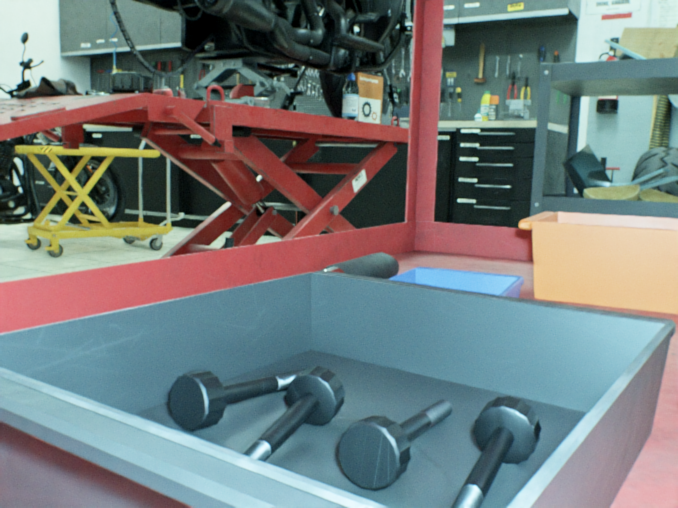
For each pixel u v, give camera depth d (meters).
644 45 1.758
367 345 0.376
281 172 2.712
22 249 4.105
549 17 4.591
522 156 4.090
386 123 3.703
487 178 4.216
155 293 0.499
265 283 0.364
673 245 0.541
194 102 2.046
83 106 1.700
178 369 0.312
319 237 0.696
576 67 1.676
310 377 0.279
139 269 0.483
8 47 6.344
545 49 4.759
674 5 4.343
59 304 0.427
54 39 6.760
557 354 0.316
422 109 0.894
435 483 0.235
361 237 0.778
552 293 0.590
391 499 0.223
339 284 0.386
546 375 0.319
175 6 2.552
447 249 0.893
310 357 0.382
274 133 3.381
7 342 0.244
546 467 0.147
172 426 0.278
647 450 0.278
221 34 2.695
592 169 1.946
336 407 0.279
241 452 0.255
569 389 0.313
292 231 2.777
